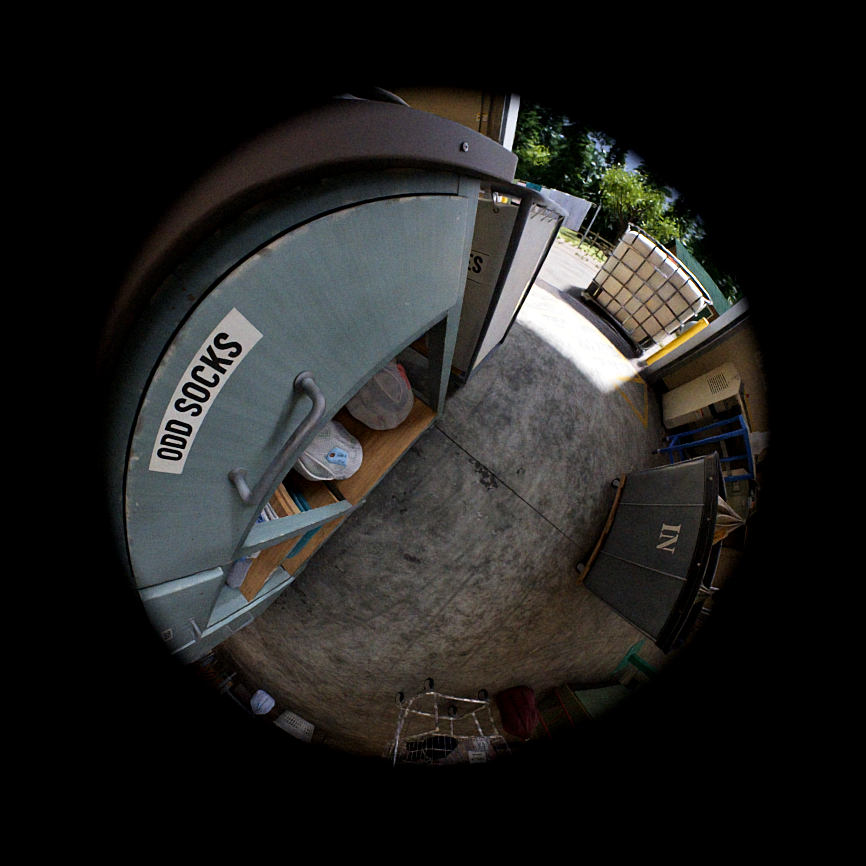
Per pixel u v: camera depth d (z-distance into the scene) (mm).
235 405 65
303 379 100
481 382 903
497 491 738
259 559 278
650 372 887
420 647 463
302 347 87
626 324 965
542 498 714
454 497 738
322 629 472
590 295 1203
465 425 835
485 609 545
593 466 740
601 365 962
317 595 561
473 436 818
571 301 1235
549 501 706
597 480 713
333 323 94
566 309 1170
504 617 515
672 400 654
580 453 769
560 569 578
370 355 150
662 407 841
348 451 522
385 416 527
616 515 507
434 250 100
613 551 391
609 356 1001
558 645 354
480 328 427
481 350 561
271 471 83
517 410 853
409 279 112
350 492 611
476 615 535
